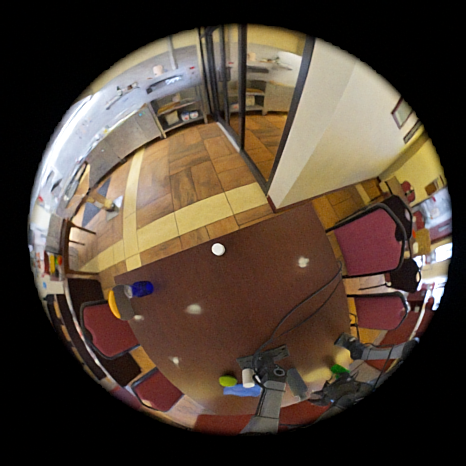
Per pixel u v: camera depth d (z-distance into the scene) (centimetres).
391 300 21.5
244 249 37.5
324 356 23.6
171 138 166.0
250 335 29.6
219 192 128.0
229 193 127.6
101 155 97.3
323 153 46.3
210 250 37.4
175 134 169.8
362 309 41.4
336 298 31.9
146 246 111.8
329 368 19.5
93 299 63.3
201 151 148.5
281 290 33.9
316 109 25.9
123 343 25.7
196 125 176.1
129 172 146.6
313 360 23.6
